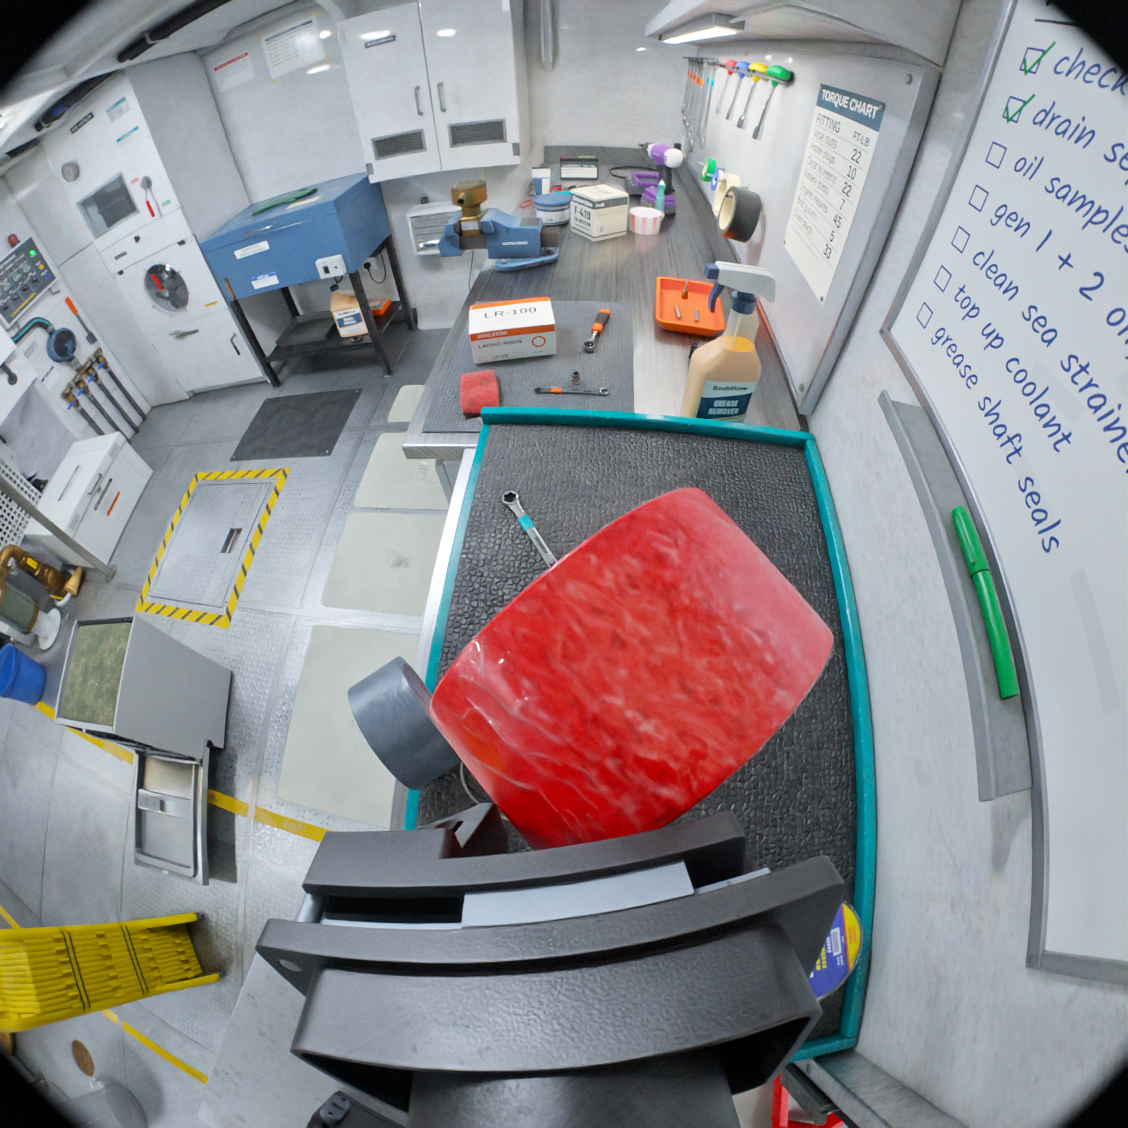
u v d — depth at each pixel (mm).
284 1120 230
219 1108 215
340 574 1623
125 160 847
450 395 761
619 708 90
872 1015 243
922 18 122
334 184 1441
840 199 387
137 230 1176
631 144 1467
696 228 1152
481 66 999
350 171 1544
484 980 54
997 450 240
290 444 1958
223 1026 784
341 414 2035
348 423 2005
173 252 1352
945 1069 132
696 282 910
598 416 594
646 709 89
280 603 1570
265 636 1507
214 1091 230
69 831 1031
